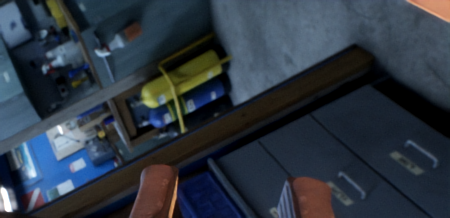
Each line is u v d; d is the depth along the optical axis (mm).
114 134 6871
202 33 3241
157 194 150
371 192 1545
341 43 1978
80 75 3457
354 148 1654
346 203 1549
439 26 1526
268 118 1881
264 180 1694
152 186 154
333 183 1603
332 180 1611
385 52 1775
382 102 1725
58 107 3322
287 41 2362
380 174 1574
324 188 150
